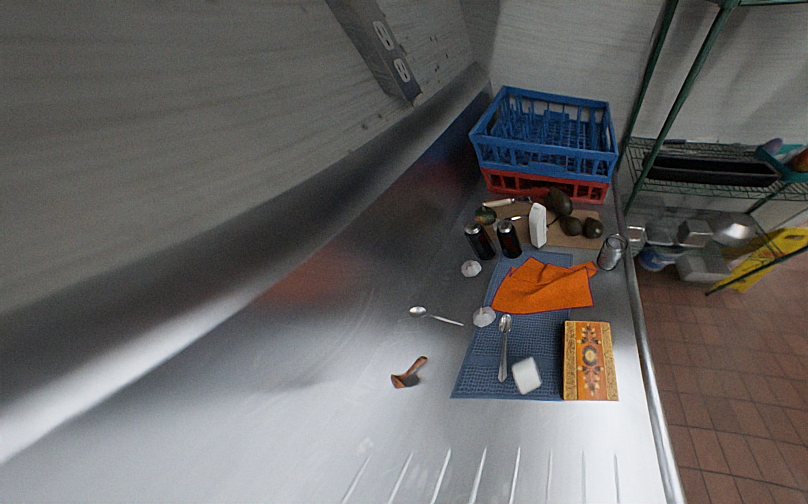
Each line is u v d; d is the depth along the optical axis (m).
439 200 0.546
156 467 0.237
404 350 0.411
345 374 0.359
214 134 0.266
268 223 0.283
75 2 0.226
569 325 0.403
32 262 0.212
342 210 0.335
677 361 1.289
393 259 0.417
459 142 0.626
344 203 0.340
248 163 0.283
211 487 0.267
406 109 0.491
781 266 1.876
